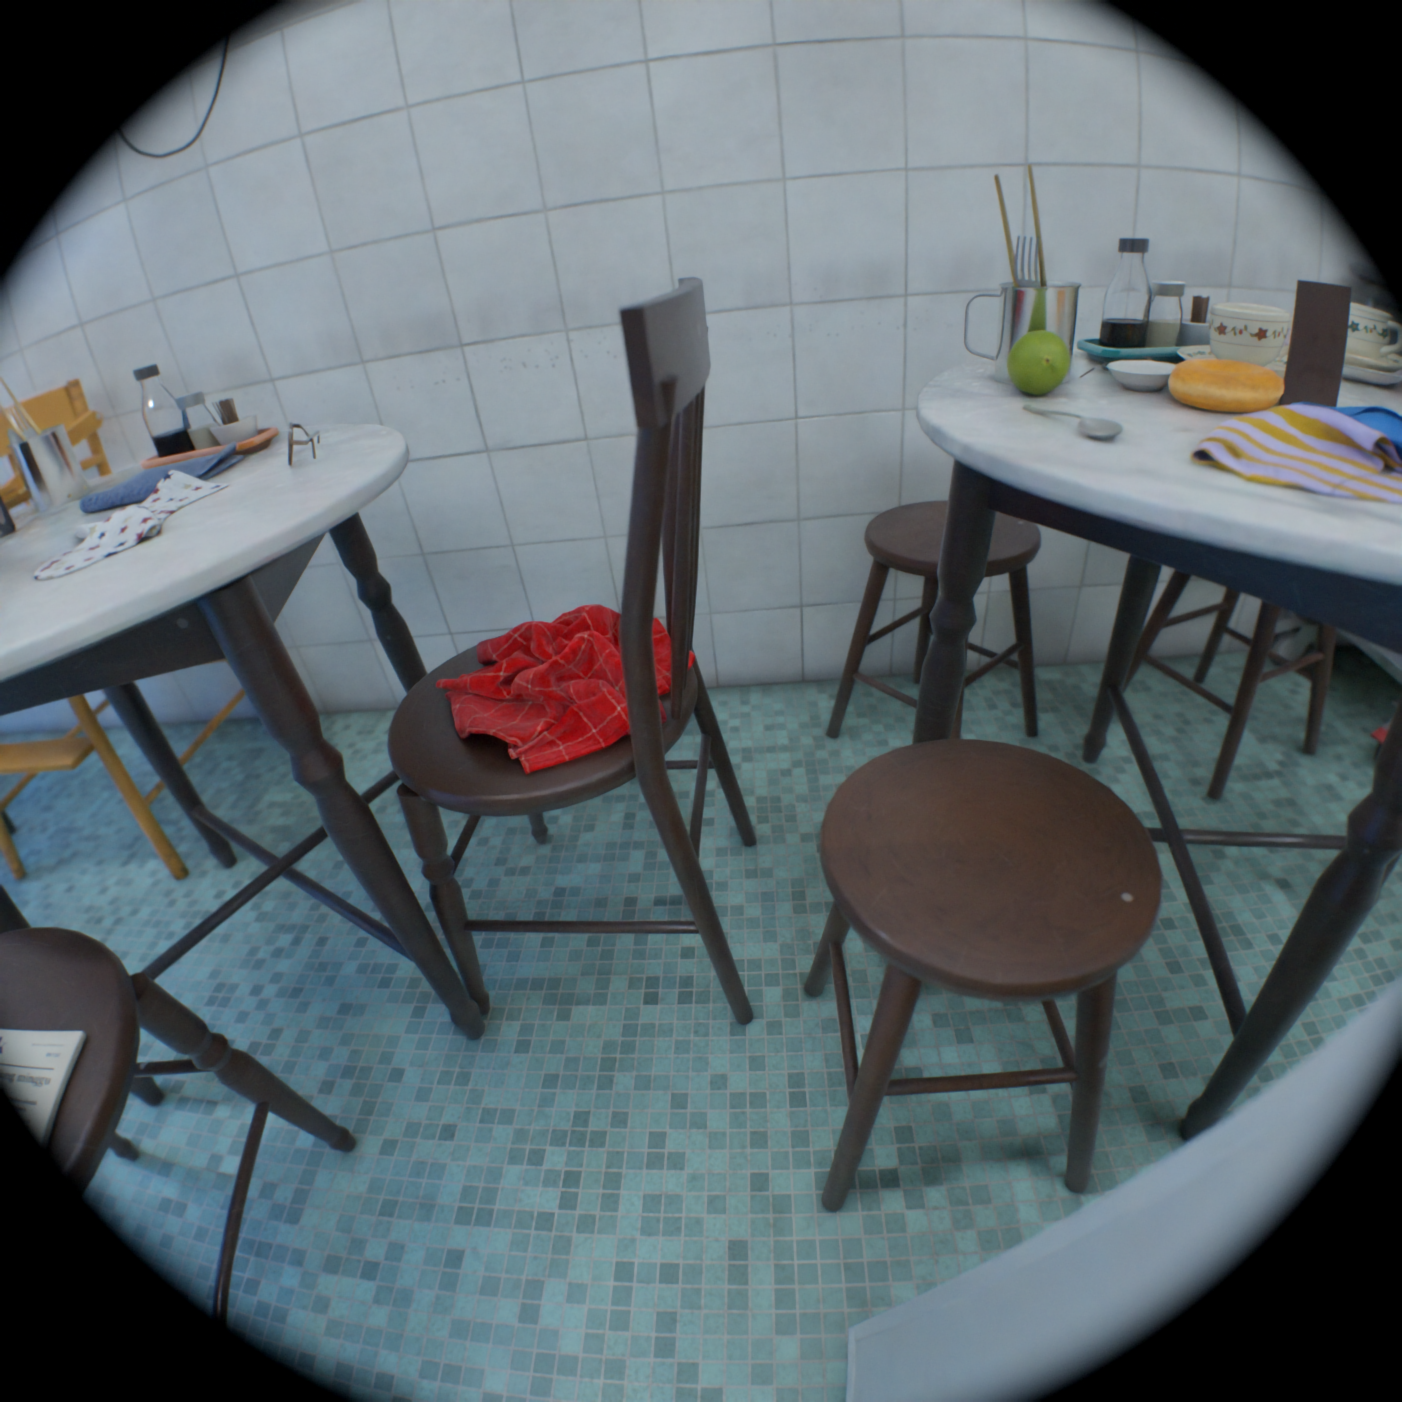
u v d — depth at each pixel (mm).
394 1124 854
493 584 1504
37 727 1819
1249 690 1067
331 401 1292
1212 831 898
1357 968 843
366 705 1709
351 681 1669
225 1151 824
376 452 772
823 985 933
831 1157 775
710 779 1363
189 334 1218
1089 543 1391
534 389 1271
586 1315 657
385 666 1639
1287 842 865
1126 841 566
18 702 581
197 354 1240
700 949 1043
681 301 513
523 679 806
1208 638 1360
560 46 960
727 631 1545
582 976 1025
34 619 477
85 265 1131
